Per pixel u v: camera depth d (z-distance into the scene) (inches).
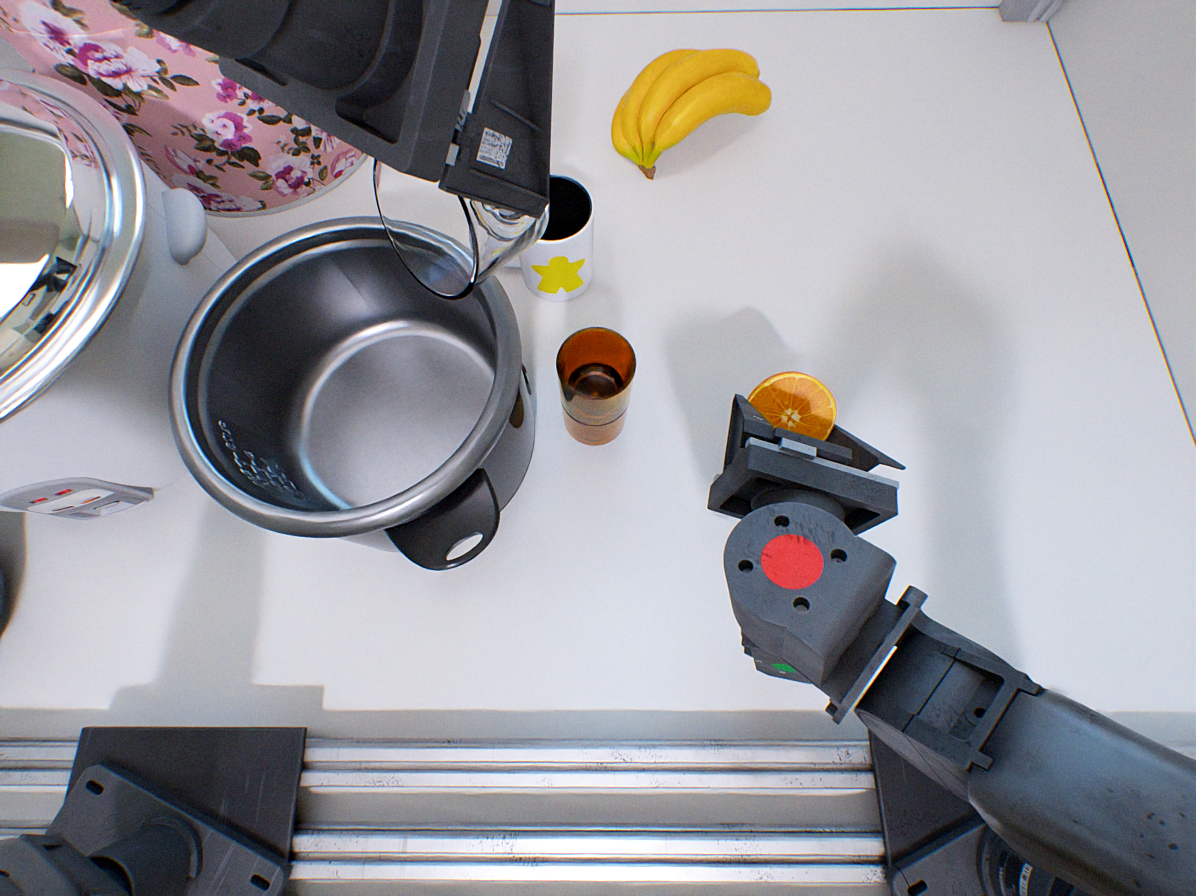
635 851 15.64
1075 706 7.86
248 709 18.01
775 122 25.06
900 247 22.96
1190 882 5.95
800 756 16.30
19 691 18.28
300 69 6.53
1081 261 22.63
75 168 13.71
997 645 18.26
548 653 18.39
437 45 6.42
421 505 13.01
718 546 19.37
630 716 17.78
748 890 16.32
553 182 19.80
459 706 17.94
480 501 14.44
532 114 8.86
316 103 7.37
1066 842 6.95
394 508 12.83
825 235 23.19
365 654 18.47
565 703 17.92
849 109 25.23
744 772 16.24
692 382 21.26
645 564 19.22
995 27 26.63
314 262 15.94
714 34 26.76
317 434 18.62
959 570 19.00
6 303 12.40
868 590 8.48
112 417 15.09
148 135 19.81
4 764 16.74
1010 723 8.17
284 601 19.02
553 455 20.46
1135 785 6.81
